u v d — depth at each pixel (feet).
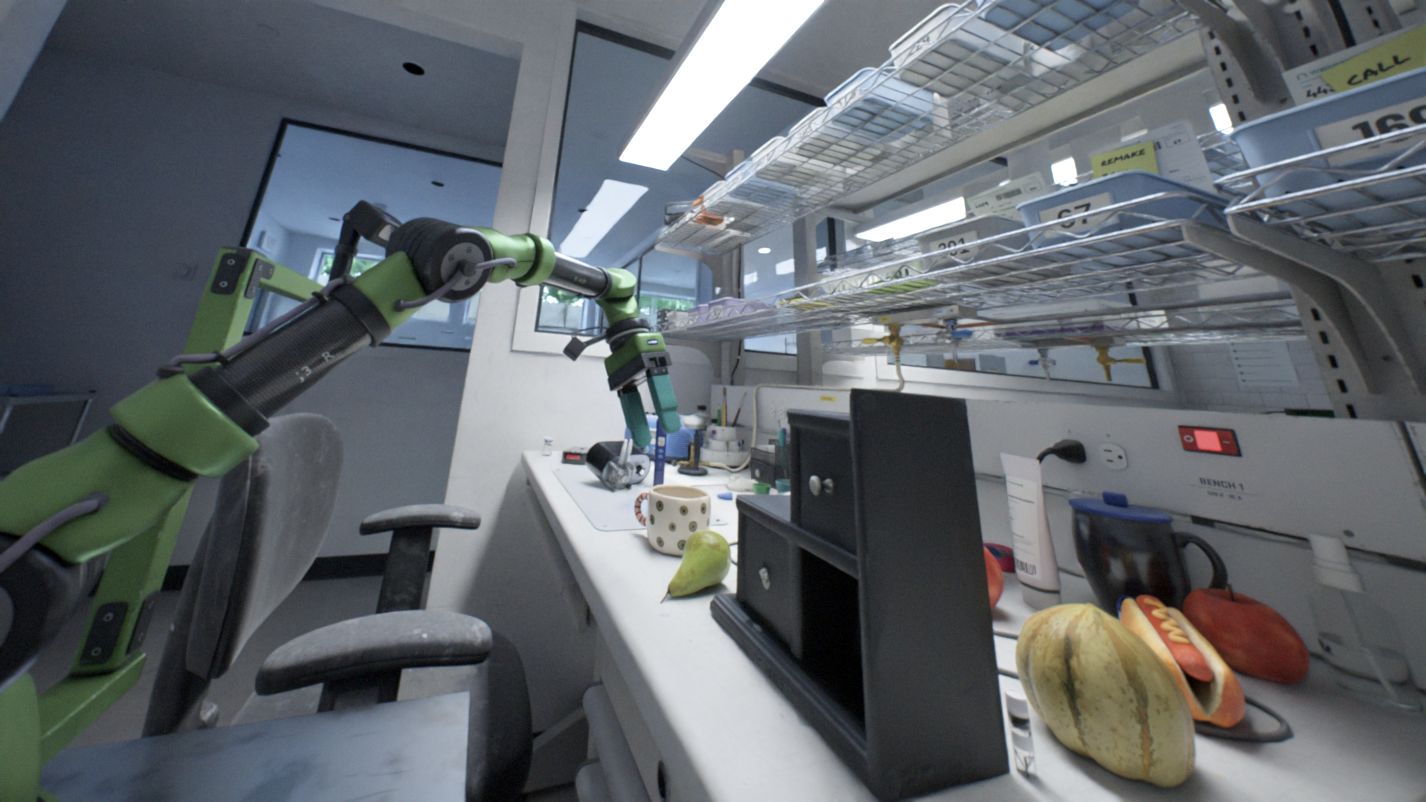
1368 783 0.983
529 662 4.264
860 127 2.910
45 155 7.645
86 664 1.219
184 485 0.928
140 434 0.866
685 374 5.552
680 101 4.558
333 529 7.749
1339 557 1.347
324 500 2.934
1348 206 1.198
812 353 5.791
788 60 7.242
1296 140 1.163
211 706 2.383
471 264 1.353
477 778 2.004
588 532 2.280
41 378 6.971
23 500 0.772
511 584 4.369
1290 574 1.553
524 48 5.900
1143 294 9.799
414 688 2.477
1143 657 0.988
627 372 2.042
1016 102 2.616
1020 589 1.904
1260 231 1.260
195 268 7.943
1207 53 1.998
